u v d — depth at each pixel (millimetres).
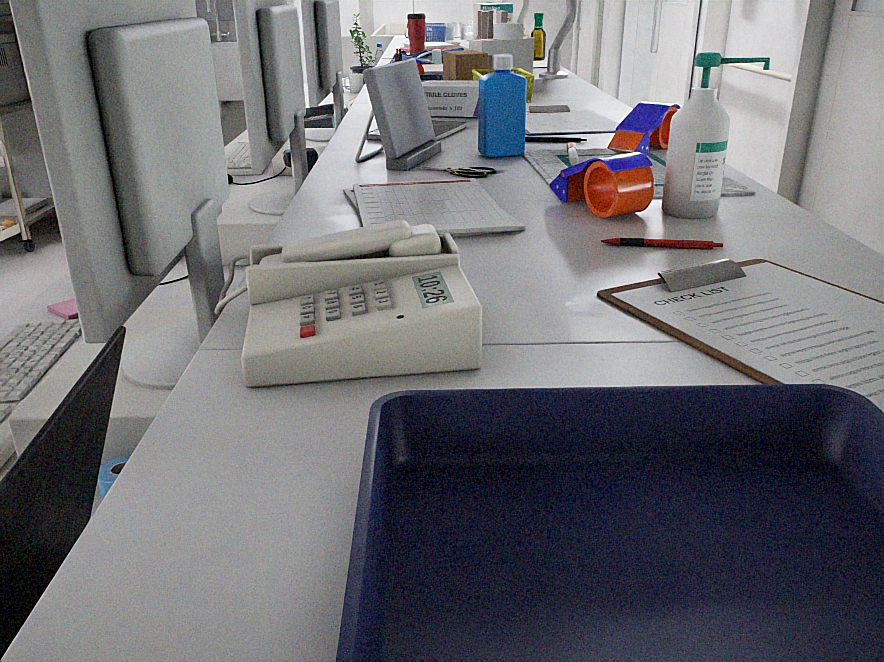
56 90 678
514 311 753
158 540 446
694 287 794
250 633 381
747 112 4689
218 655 369
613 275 843
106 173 775
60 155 698
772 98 4351
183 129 912
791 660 360
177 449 534
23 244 4495
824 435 506
